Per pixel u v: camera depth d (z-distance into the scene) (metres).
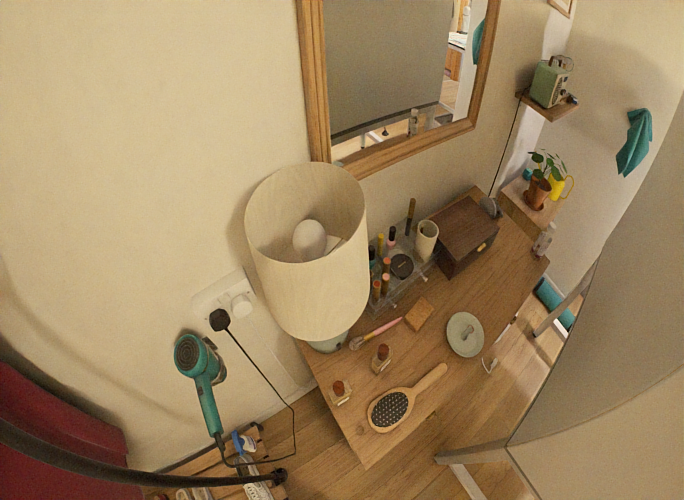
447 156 0.785
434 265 0.780
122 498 0.317
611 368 0.270
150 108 0.259
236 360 0.750
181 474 0.865
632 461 0.156
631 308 0.304
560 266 1.444
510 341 1.423
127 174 0.282
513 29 0.576
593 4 0.577
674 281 0.174
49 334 0.258
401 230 0.886
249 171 0.430
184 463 0.998
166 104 0.272
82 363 0.353
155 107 0.263
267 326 0.744
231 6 0.248
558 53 0.839
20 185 0.134
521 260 0.784
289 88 0.381
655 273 0.253
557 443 0.321
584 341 0.475
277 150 0.440
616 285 0.451
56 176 0.187
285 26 0.311
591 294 0.647
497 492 0.938
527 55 0.703
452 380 0.584
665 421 0.109
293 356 0.969
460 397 1.265
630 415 0.171
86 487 0.223
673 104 0.393
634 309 0.289
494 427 1.146
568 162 1.155
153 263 0.394
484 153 0.937
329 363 0.619
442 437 1.152
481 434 1.135
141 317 0.431
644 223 0.412
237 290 0.534
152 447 0.744
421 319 0.656
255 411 1.100
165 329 0.495
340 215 0.516
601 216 1.045
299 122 0.432
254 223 0.414
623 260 0.481
